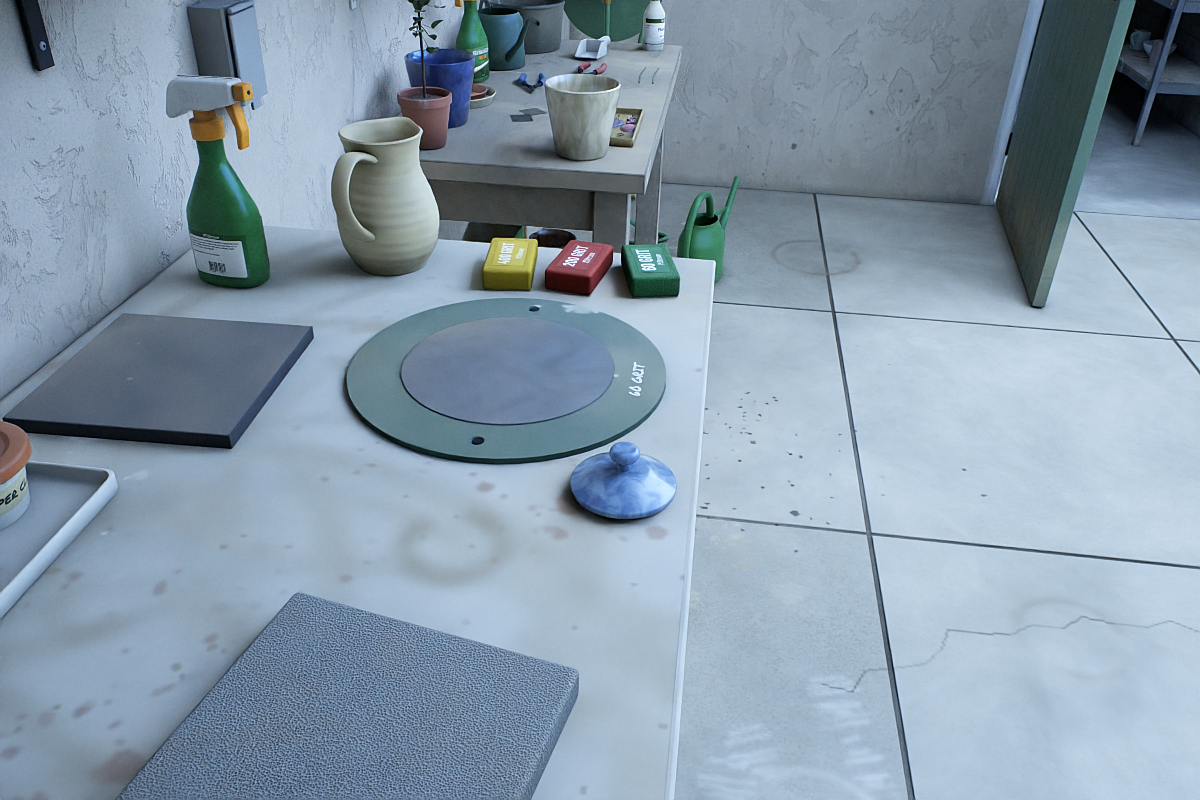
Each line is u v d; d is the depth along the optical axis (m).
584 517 0.752
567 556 0.712
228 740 0.538
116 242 1.031
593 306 1.063
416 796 0.511
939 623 1.922
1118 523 2.206
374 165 1.047
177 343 0.941
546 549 0.718
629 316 1.045
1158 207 3.984
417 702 0.563
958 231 3.703
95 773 0.546
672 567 0.705
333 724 0.549
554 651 0.633
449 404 0.871
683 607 0.671
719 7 3.703
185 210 1.159
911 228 3.717
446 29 2.157
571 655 0.630
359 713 0.556
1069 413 2.604
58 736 0.567
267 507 0.752
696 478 0.799
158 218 1.105
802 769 1.623
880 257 3.471
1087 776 1.626
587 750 0.568
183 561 0.697
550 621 0.655
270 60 1.340
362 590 0.677
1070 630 1.915
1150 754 1.667
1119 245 3.624
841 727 1.699
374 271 1.112
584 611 0.664
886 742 1.674
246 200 1.040
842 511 2.218
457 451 0.812
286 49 1.385
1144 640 1.896
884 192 3.988
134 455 0.806
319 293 1.073
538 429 0.843
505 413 0.861
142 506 0.749
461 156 1.648
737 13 3.706
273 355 0.926
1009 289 3.267
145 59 1.052
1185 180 4.287
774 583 2.008
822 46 3.727
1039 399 2.662
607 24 3.094
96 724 0.575
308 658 0.590
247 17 1.160
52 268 0.934
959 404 2.629
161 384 0.876
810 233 3.648
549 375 0.919
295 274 1.114
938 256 3.492
